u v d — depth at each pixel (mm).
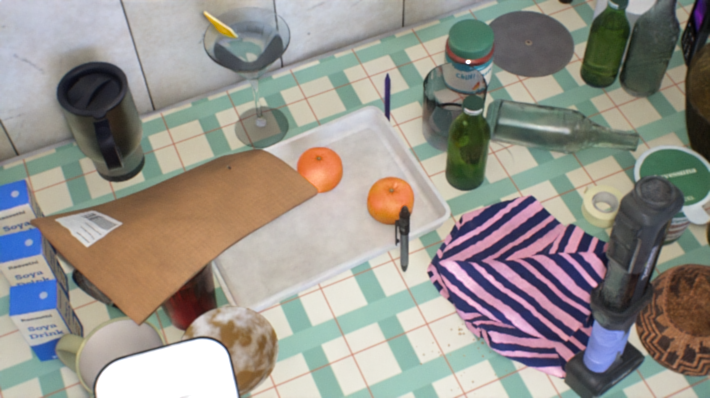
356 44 1429
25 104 1271
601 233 1230
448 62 1321
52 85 1265
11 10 1147
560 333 1134
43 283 1068
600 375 1067
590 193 1242
